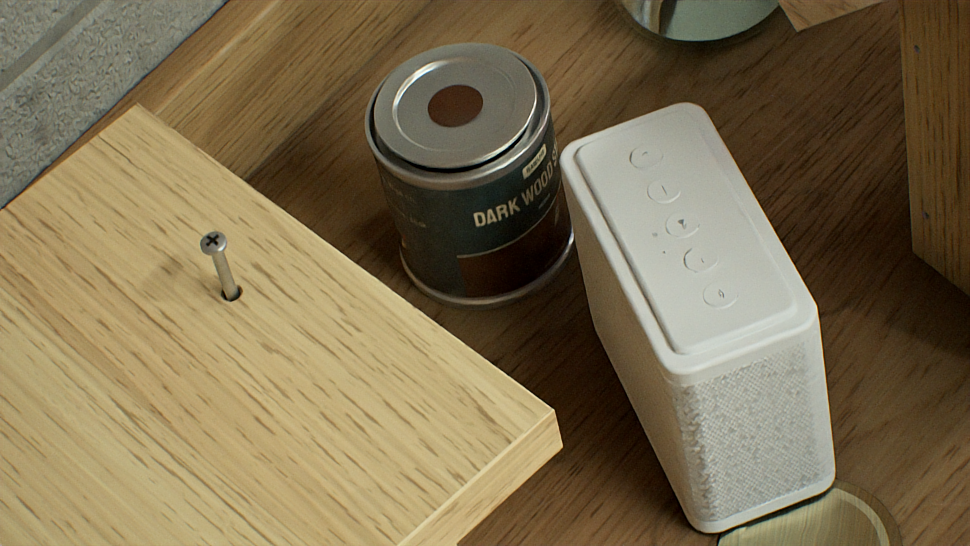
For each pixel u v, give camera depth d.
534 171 1.009
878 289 1.025
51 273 0.801
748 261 0.915
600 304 0.992
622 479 0.988
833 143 1.076
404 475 0.732
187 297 0.786
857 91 1.092
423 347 0.760
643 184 0.947
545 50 1.136
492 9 1.157
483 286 1.040
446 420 0.742
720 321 0.900
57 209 0.818
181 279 0.791
